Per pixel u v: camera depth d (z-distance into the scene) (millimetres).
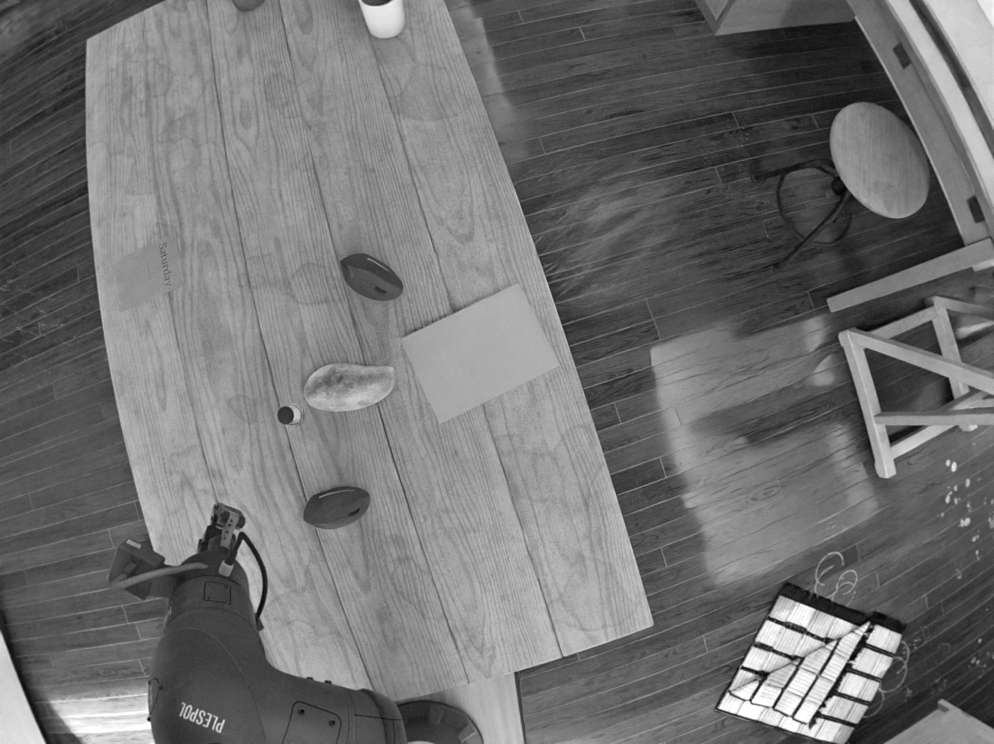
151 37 936
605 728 1481
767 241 1654
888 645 1487
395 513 831
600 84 1715
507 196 888
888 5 929
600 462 840
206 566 434
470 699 860
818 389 1600
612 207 1664
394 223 883
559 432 845
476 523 830
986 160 887
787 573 1534
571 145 1688
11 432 1583
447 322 861
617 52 1731
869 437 1564
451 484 836
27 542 1537
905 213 1123
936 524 1543
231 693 293
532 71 1720
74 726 1456
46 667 1483
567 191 1670
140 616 1516
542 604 815
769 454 1577
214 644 328
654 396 1599
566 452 842
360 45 924
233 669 312
